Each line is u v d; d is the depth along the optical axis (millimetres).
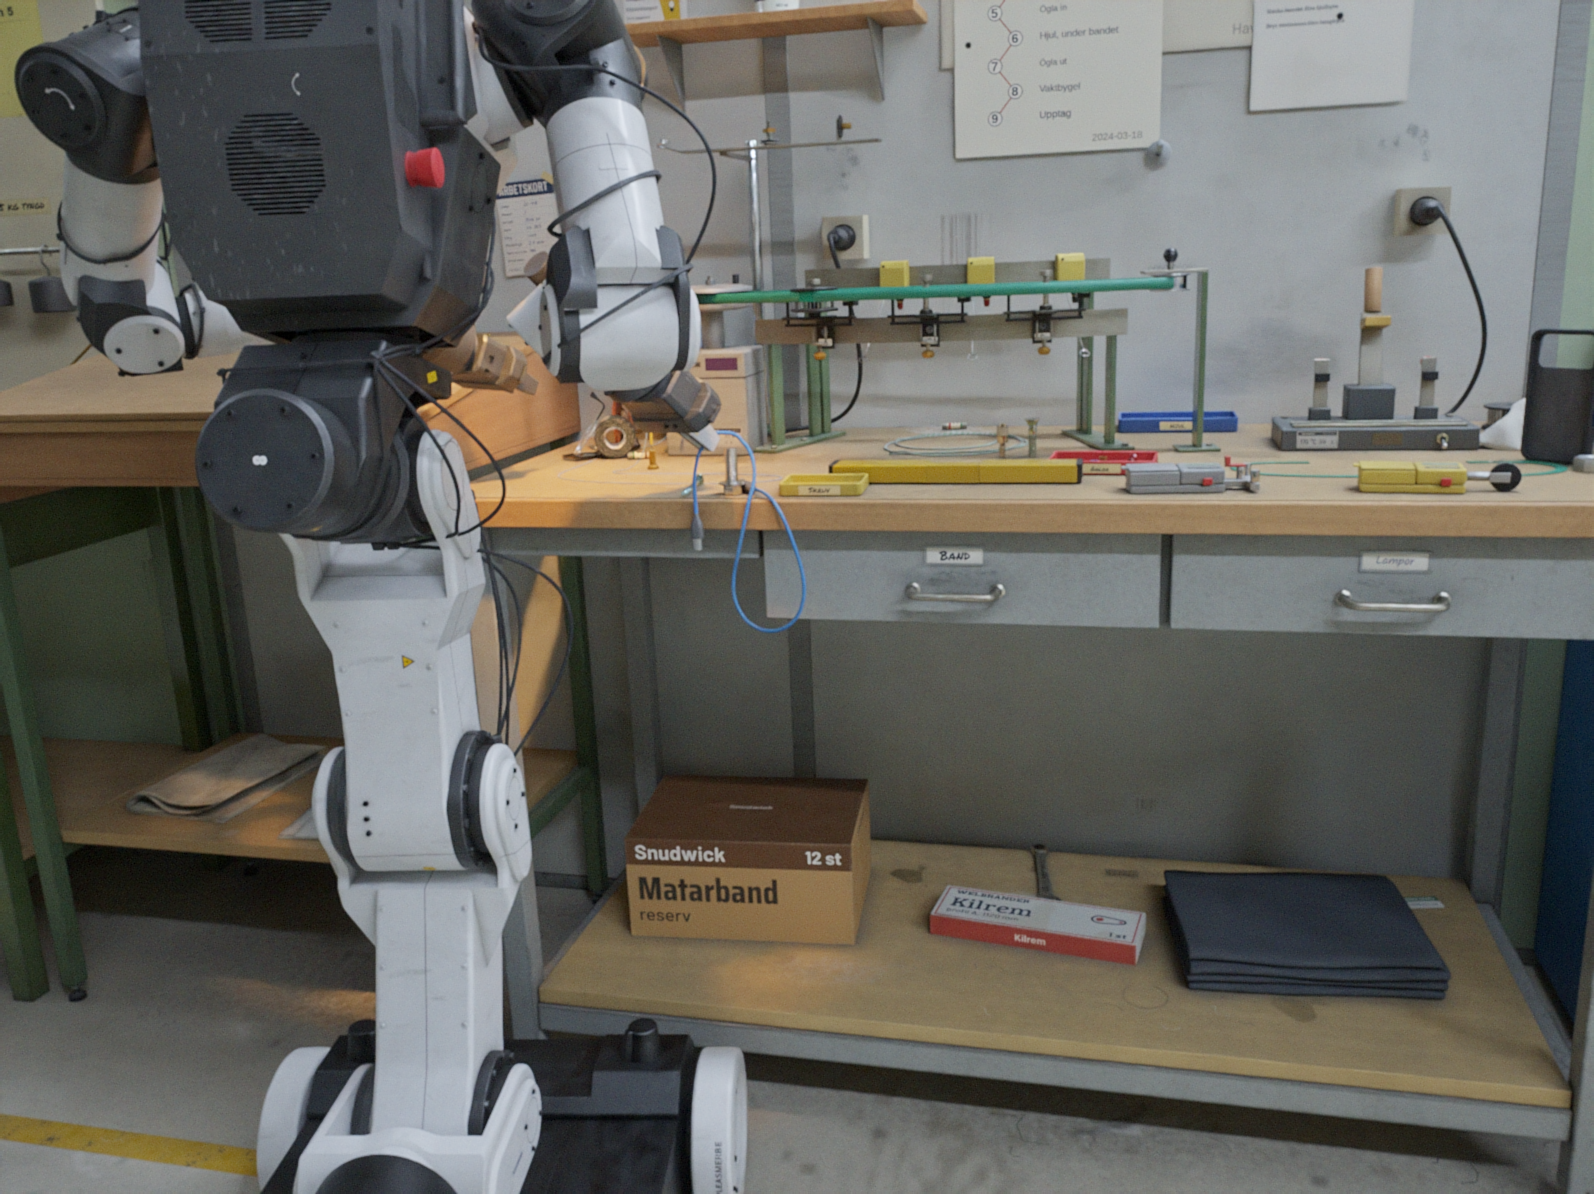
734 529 1599
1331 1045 1681
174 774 2306
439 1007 1382
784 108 2097
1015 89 2001
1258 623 1511
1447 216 1770
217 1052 2073
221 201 1099
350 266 1107
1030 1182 1709
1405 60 1869
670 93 2136
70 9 2328
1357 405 1799
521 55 1151
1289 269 1982
